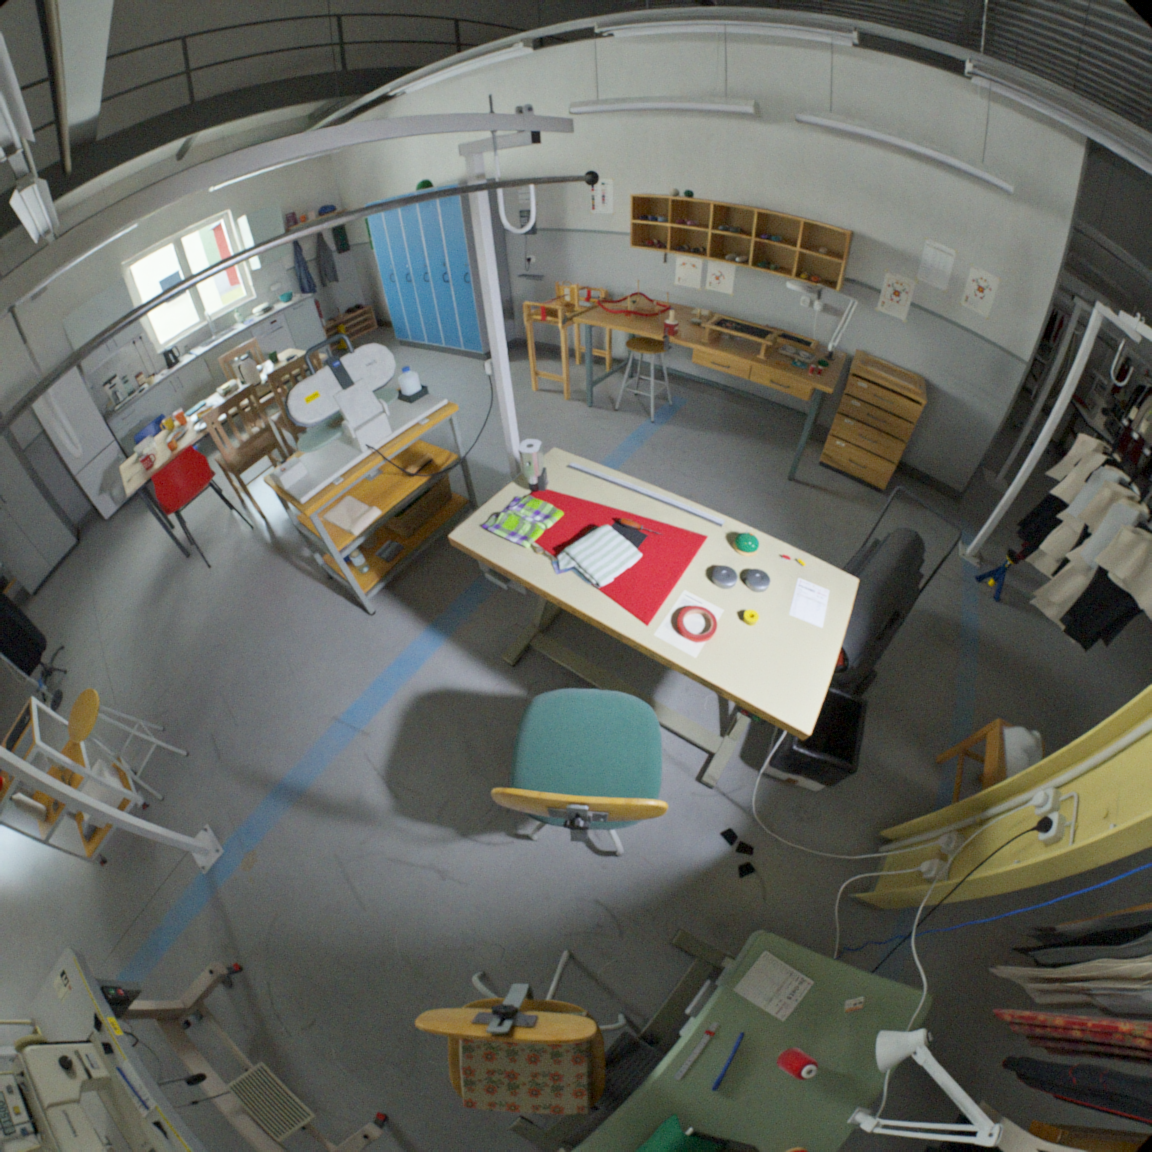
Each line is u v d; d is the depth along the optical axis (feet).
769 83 4.457
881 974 3.174
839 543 7.677
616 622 3.815
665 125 6.430
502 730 5.822
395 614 7.131
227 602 7.479
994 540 7.575
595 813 2.583
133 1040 1.823
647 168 7.532
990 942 2.860
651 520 4.574
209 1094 1.441
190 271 9.905
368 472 5.823
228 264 1.718
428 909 4.307
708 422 10.404
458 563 7.777
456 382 12.492
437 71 5.923
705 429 10.195
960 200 4.020
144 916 3.499
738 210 7.245
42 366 6.362
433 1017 1.898
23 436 6.670
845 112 4.130
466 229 9.884
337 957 3.793
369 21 6.772
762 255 7.742
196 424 7.836
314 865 4.562
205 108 4.651
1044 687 5.166
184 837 4.112
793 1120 1.125
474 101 7.642
